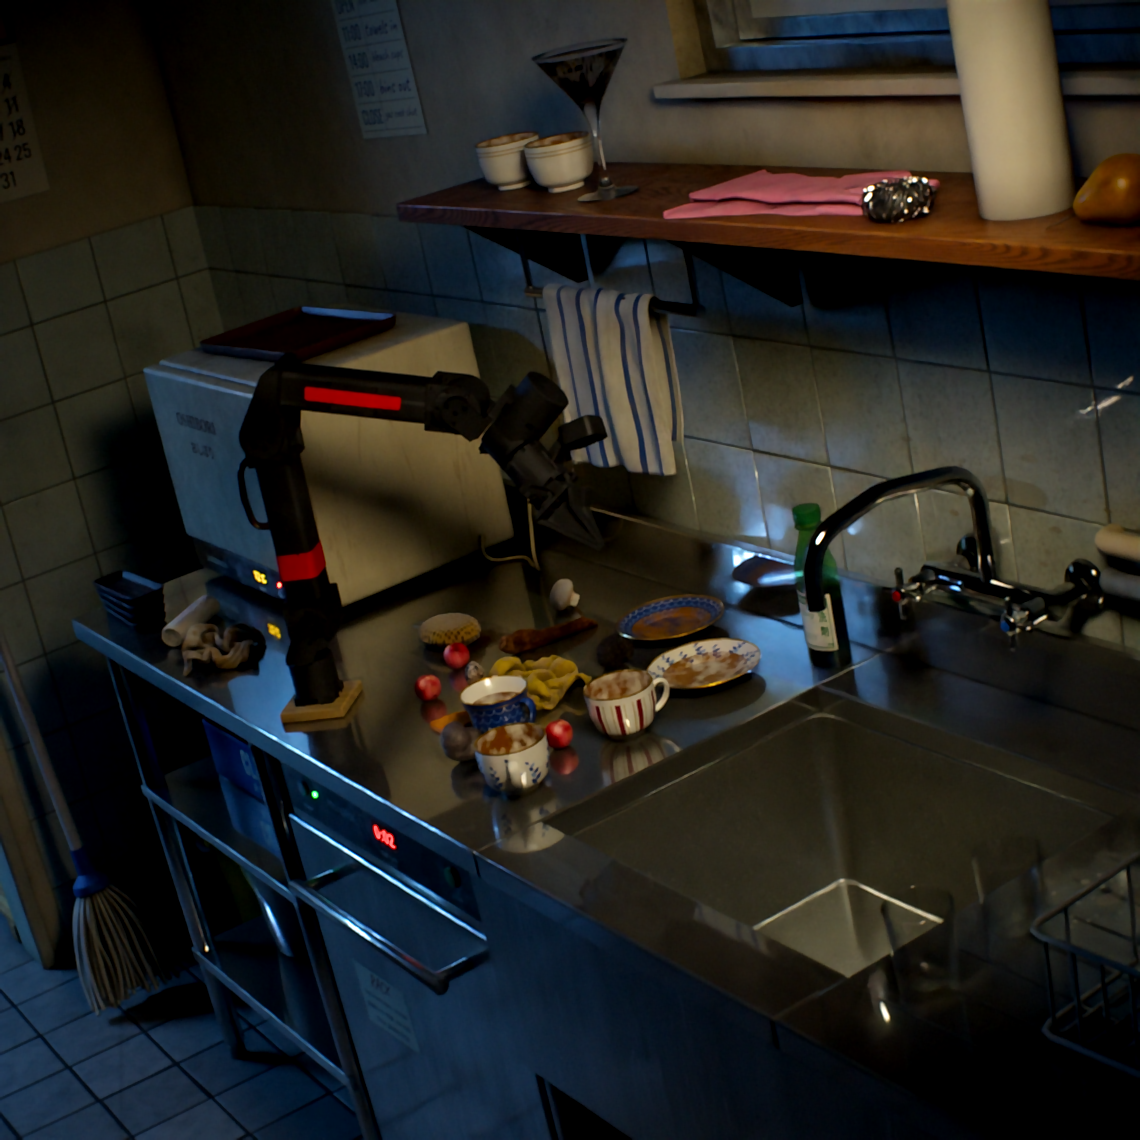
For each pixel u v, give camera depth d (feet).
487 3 9.108
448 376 8.270
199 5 11.692
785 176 7.236
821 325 7.903
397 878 8.403
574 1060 7.258
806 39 7.741
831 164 7.531
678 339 8.761
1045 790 7.049
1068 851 6.391
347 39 10.309
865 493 6.825
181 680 9.504
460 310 10.293
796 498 8.443
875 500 6.822
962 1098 5.296
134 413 12.796
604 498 9.749
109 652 10.302
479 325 10.183
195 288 12.869
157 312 12.756
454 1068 8.624
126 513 12.876
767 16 7.958
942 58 7.025
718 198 7.160
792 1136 6.084
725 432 8.709
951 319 7.261
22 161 12.102
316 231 11.378
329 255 11.343
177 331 12.853
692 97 7.932
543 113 9.045
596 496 9.805
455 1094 8.732
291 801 9.155
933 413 7.527
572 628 9.024
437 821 7.548
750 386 8.440
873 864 8.061
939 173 6.999
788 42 7.758
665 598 9.043
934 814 7.621
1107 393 6.734
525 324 9.801
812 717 8.022
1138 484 6.757
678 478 9.145
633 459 8.506
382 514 9.879
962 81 6.019
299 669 8.689
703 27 8.087
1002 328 7.054
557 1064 7.401
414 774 7.985
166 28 12.204
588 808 7.501
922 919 7.819
